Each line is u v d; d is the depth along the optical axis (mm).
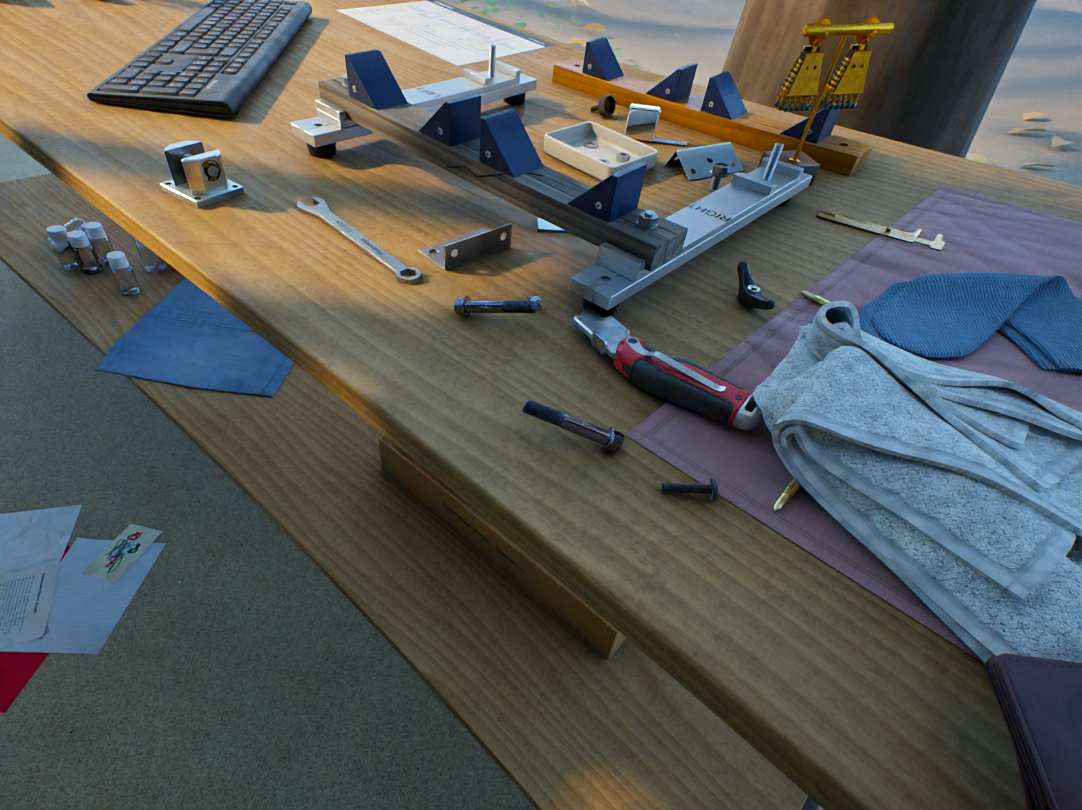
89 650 1118
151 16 986
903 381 399
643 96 877
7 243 1579
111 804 968
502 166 574
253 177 656
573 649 929
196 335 1385
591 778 815
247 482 1109
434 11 1177
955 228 676
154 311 1434
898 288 573
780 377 452
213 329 1404
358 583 981
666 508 381
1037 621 321
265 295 510
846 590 350
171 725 1041
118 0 1021
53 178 1825
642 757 837
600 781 813
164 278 1533
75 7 972
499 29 1132
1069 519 353
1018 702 272
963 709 311
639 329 516
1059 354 512
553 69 948
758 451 421
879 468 370
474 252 570
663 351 496
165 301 1464
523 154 582
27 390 1548
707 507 384
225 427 1200
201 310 1451
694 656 315
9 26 885
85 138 679
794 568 357
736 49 1547
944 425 379
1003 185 760
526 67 997
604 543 358
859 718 302
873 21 660
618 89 895
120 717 1047
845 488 376
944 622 338
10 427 1463
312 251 565
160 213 587
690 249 561
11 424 1470
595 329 490
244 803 972
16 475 1371
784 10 1374
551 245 608
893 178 765
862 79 685
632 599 334
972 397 422
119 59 848
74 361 1631
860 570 360
